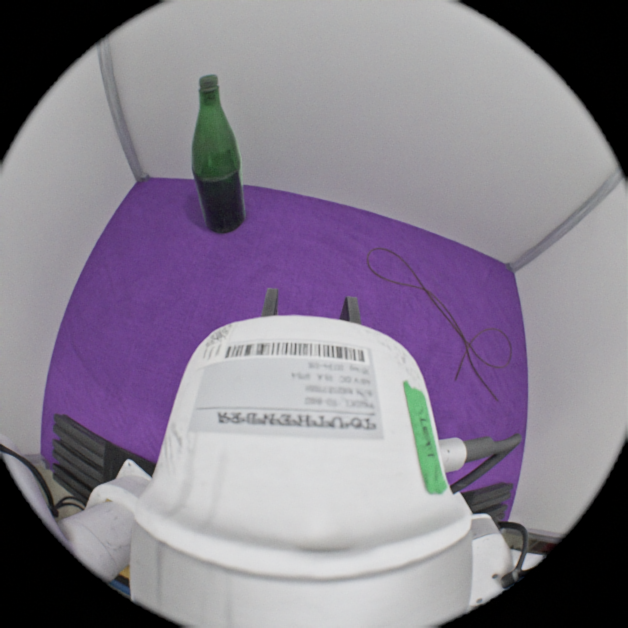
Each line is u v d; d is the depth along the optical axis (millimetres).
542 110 181
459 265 550
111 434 304
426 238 562
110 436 302
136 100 295
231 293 435
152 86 274
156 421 334
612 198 188
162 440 324
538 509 248
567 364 345
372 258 509
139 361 364
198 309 415
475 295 525
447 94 254
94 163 327
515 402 439
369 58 234
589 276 303
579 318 330
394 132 358
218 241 471
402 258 523
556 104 148
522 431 413
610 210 205
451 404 418
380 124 350
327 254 495
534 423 397
